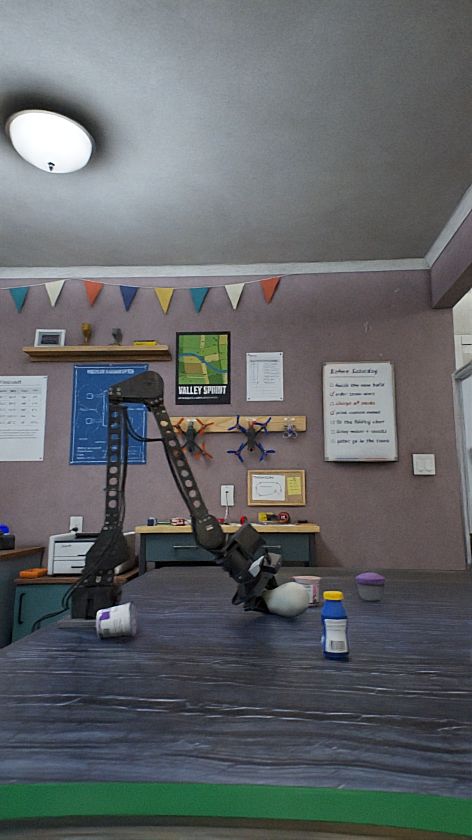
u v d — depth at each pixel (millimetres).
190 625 1209
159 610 1385
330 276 3385
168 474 3246
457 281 2931
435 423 3219
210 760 577
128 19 1734
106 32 1778
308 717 690
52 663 936
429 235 3053
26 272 3456
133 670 887
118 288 3437
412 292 3344
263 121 2153
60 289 3437
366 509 3162
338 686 806
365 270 3373
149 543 2743
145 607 1428
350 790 524
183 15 1717
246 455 3241
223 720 681
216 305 3391
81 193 2635
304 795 525
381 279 3366
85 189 2602
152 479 3246
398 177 2520
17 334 3421
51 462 3290
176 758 583
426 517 3141
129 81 1961
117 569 2751
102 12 1716
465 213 2762
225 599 1536
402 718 691
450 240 3008
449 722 682
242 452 3245
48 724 678
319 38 1796
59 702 751
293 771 554
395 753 596
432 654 984
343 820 520
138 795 535
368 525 3149
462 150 2346
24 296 3442
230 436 3263
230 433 3266
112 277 3450
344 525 3154
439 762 580
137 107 2082
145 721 680
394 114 2128
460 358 3658
